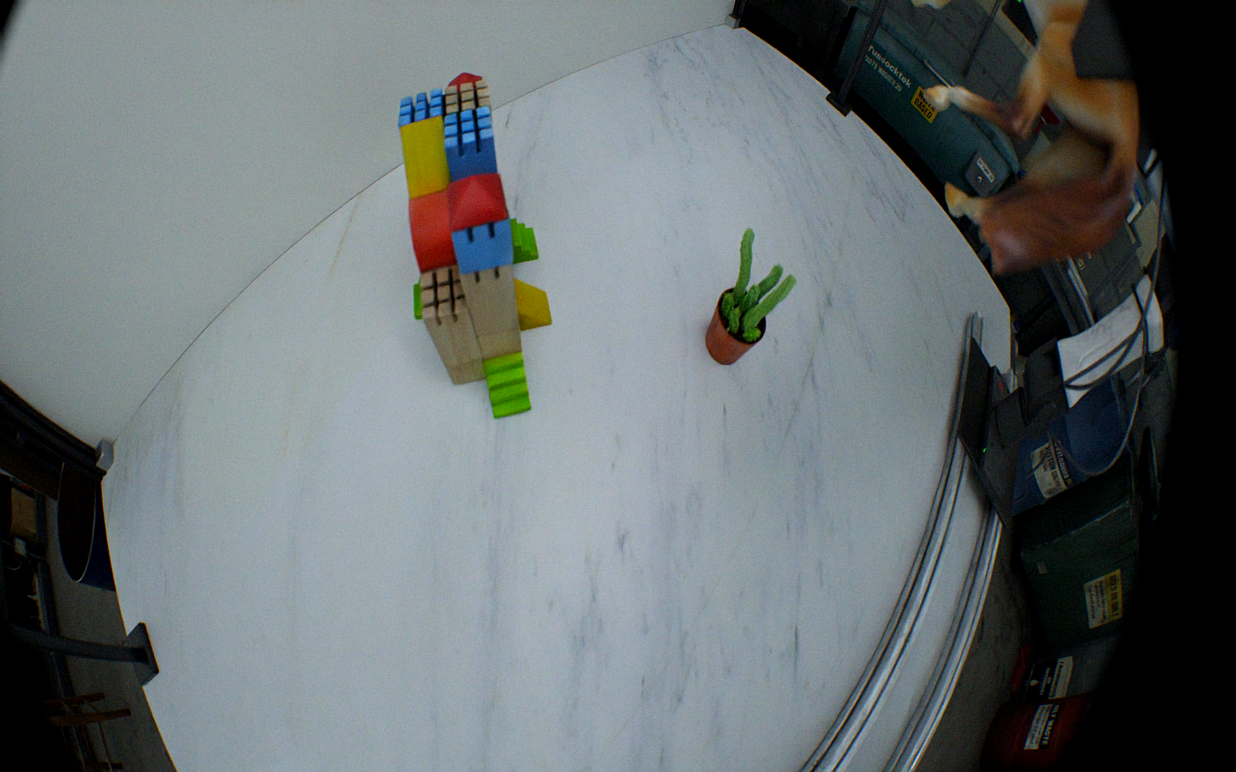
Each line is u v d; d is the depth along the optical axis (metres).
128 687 0.431
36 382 0.124
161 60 0.164
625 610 0.279
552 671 0.256
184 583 0.232
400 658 0.250
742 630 0.268
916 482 0.316
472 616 0.272
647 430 0.347
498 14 0.429
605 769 0.216
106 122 0.139
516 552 0.298
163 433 0.300
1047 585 0.492
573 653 0.263
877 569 0.279
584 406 0.355
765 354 0.384
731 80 0.631
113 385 0.255
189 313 0.335
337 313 0.385
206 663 0.200
